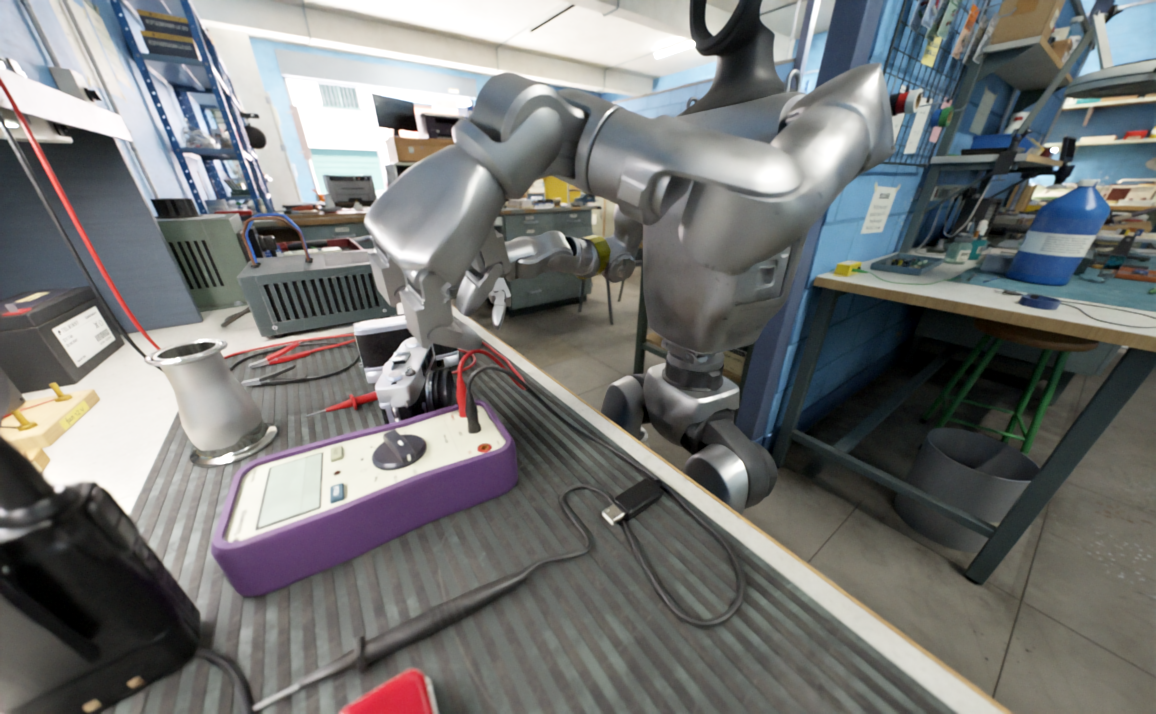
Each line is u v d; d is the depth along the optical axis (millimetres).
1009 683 851
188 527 268
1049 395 1310
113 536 160
